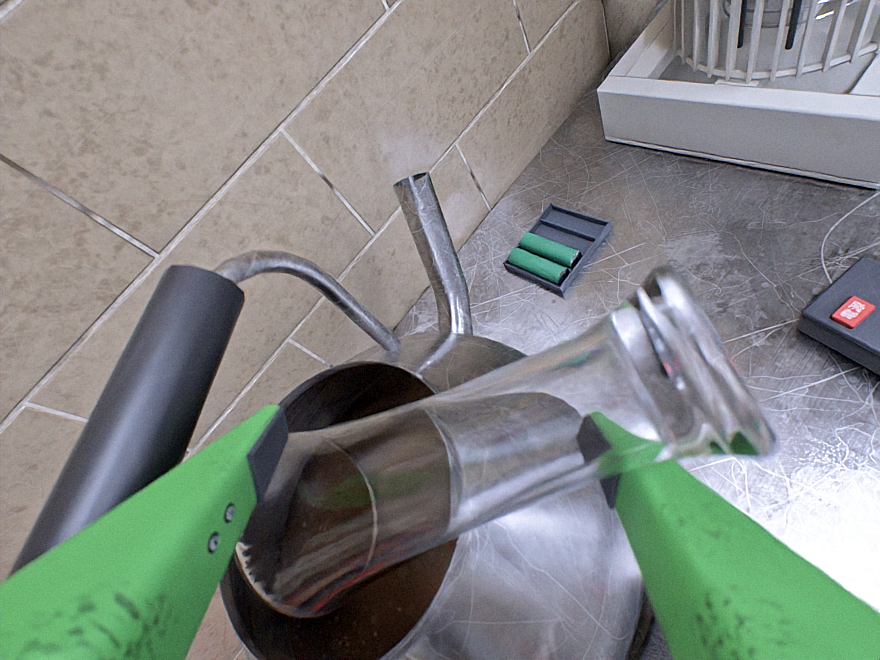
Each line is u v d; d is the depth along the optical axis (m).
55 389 0.237
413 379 0.281
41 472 0.250
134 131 0.214
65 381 0.239
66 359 0.236
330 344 0.353
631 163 0.364
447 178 0.362
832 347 0.238
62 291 0.221
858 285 0.232
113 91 0.203
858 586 0.195
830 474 0.218
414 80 0.304
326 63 0.260
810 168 0.288
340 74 0.269
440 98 0.325
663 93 0.316
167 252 0.246
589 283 0.327
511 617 0.140
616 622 0.155
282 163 0.268
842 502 0.211
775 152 0.294
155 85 0.212
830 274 0.261
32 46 0.180
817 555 0.206
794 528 0.214
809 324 0.240
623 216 0.343
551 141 0.418
